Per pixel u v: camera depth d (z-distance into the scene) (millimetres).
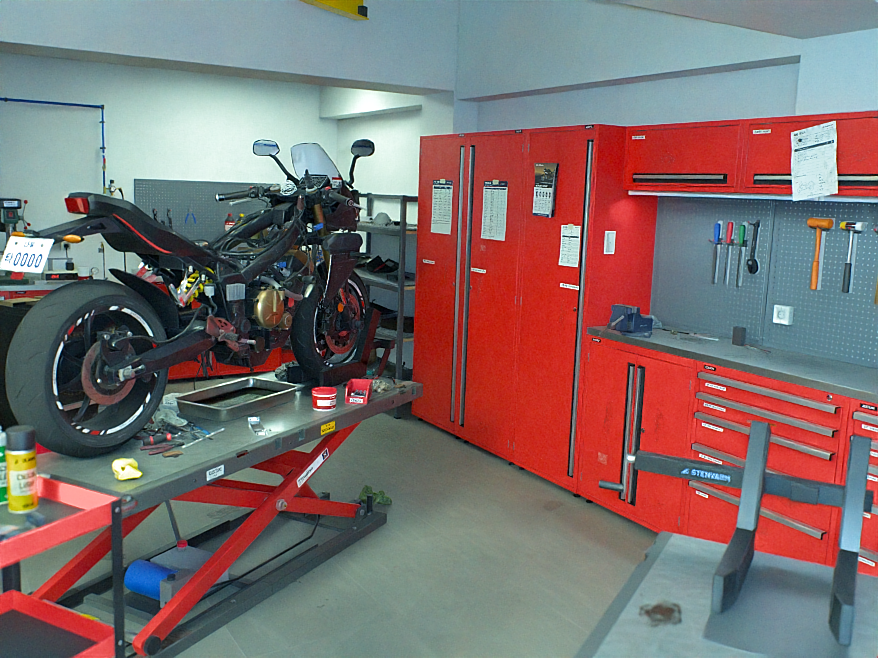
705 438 3849
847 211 3690
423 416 6014
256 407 3615
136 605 3266
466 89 5858
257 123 7675
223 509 4334
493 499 4611
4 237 6729
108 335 2855
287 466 3677
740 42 3919
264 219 3837
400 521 4260
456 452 5416
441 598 3472
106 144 7027
